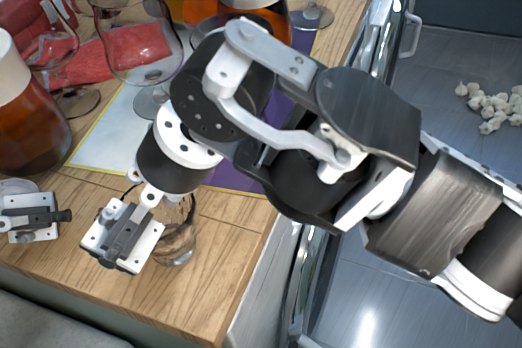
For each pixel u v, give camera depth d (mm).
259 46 232
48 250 452
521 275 261
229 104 221
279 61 232
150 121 568
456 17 2299
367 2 739
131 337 538
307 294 743
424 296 1408
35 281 488
